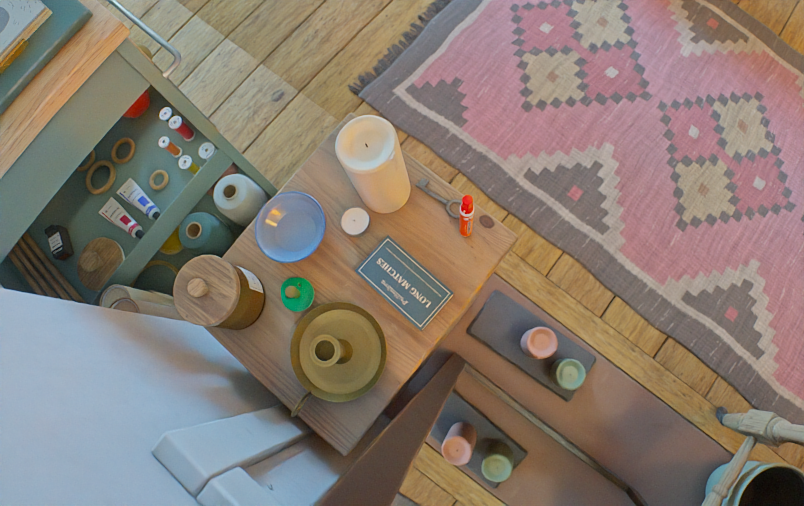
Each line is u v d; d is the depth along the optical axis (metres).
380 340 0.599
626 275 1.185
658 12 1.377
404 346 0.603
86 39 0.470
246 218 1.058
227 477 0.362
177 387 0.487
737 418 0.985
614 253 1.198
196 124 0.702
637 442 1.096
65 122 0.501
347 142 0.514
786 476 0.940
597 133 1.275
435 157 1.265
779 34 1.402
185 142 0.856
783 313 1.161
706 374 1.133
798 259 1.196
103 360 0.410
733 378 1.124
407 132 1.275
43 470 0.243
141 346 0.501
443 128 1.276
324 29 1.363
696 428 1.102
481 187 1.239
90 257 0.756
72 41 0.470
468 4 1.374
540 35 1.350
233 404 0.564
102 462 0.293
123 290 0.721
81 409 0.323
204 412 0.486
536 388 1.127
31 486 0.226
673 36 1.357
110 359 0.422
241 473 0.385
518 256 1.209
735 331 1.151
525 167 1.252
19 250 0.794
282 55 1.342
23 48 0.448
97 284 0.776
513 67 1.322
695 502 1.058
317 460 0.576
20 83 0.443
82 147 0.545
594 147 1.266
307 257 0.630
